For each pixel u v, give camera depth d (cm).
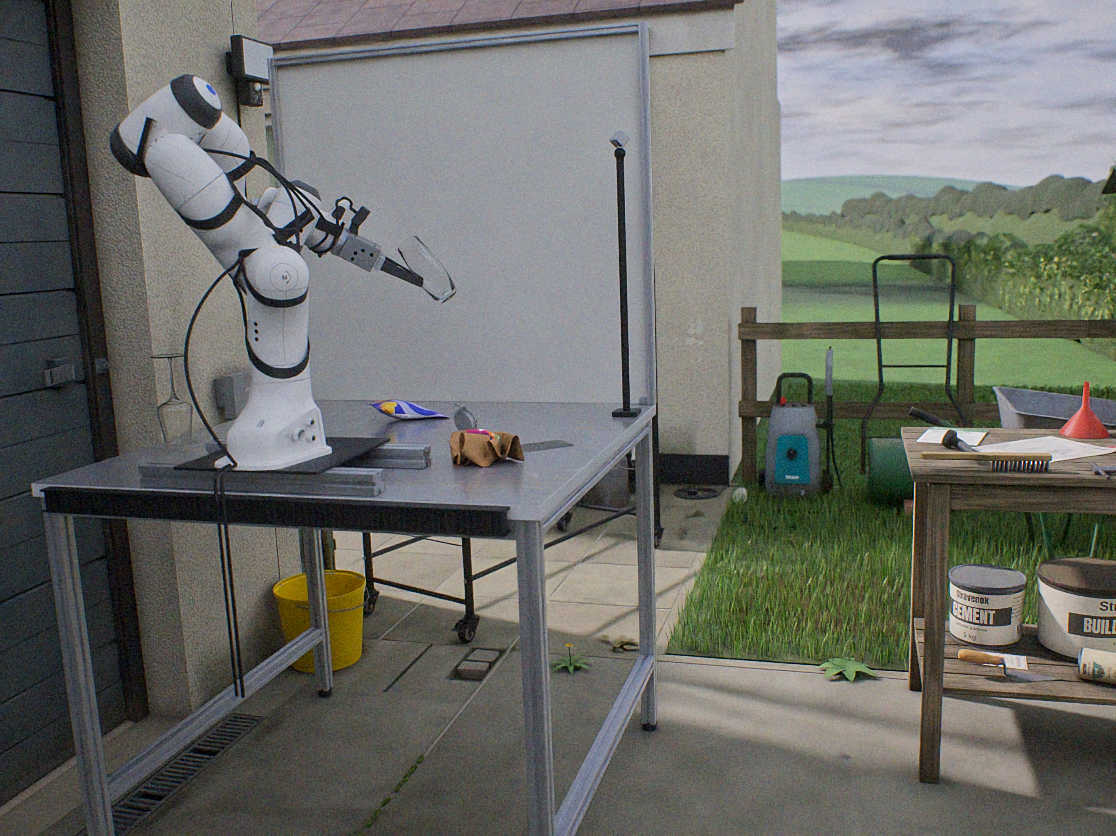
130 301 268.7
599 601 369.8
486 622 353.6
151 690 290.0
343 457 186.6
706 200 508.6
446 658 324.3
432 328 273.7
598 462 203.6
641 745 264.5
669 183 512.0
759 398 703.5
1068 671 246.0
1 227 240.8
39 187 252.2
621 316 241.0
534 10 515.0
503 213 262.6
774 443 487.4
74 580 200.8
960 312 487.6
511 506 167.7
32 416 251.2
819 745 260.7
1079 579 252.4
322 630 295.1
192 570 287.2
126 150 179.2
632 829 227.0
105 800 209.1
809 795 237.8
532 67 253.8
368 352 280.3
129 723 285.1
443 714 285.9
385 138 267.9
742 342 518.3
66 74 256.8
